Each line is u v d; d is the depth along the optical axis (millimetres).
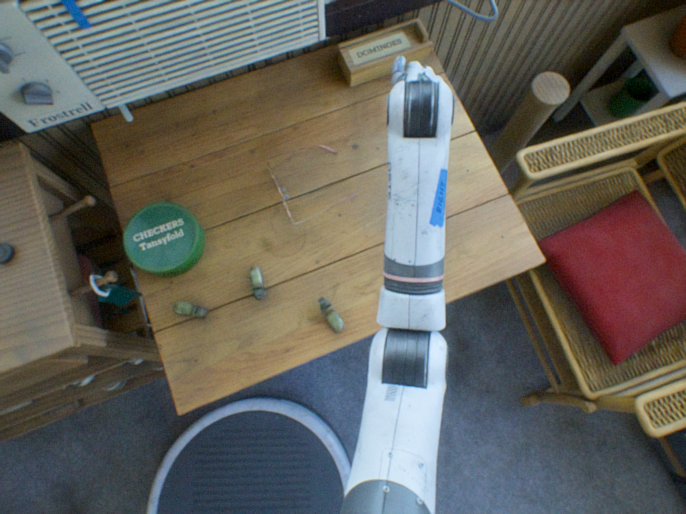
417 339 546
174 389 759
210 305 798
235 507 1143
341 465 1175
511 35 1197
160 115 894
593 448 1448
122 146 875
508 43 1227
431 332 560
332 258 826
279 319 794
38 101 602
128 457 1406
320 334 789
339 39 949
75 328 702
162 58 640
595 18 1290
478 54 1218
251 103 907
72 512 1363
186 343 780
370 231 842
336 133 894
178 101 904
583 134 1025
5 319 685
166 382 1467
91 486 1383
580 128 1754
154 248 771
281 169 871
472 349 1520
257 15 635
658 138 1031
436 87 514
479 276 825
